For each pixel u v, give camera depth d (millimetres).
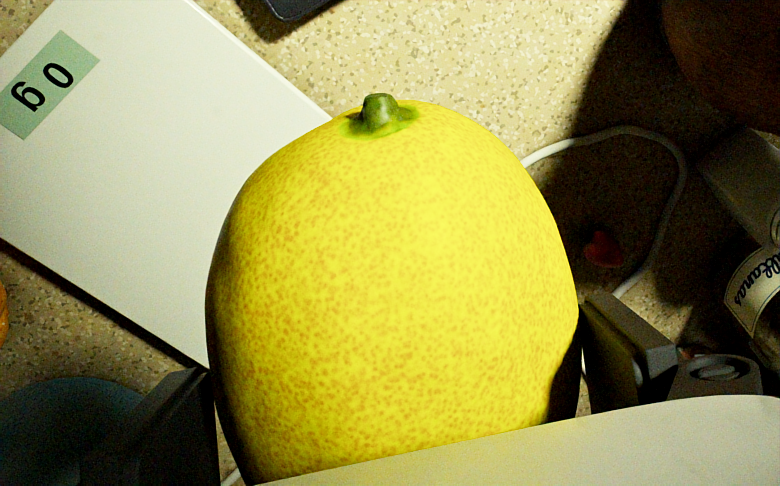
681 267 492
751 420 70
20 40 350
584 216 465
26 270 399
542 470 63
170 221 390
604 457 64
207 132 381
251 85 379
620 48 438
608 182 462
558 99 438
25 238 376
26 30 350
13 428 381
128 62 363
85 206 378
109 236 385
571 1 423
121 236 387
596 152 454
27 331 409
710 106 462
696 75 368
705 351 500
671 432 69
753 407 74
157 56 365
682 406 77
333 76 405
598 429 73
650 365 107
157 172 381
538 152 441
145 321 403
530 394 120
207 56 370
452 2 408
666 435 68
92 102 365
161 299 401
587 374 142
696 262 494
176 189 386
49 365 417
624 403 116
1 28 363
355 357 107
